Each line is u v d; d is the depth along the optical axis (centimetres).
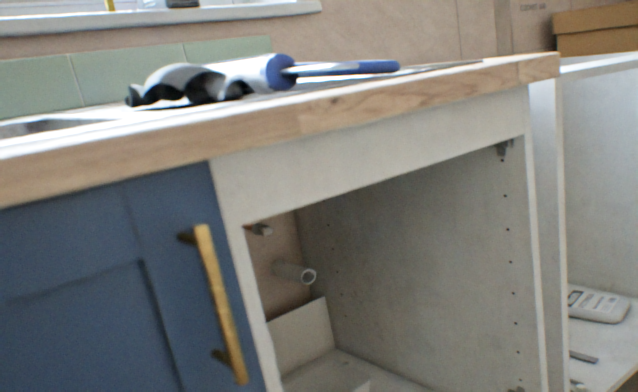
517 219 84.5
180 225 45.1
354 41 131.9
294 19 120.5
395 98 56.0
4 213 37.0
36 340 40.2
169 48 102.9
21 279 38.2
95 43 95.6
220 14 105.6
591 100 134.8
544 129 82.9
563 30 174.9
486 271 92.4
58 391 41.7
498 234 88.0
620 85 129.0
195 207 45.8
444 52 152.5
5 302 37.8
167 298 45.3
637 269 139.6
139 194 42.6
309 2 118.1
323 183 56.9
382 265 111.0
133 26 96.8
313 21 123.7
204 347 48.1
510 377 96.7
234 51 111.3
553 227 86.9
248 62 72.2
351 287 121.0
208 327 48.1
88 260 40.9
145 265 43.8
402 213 101.9
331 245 121.0
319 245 124.2
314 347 129.9
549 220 87.1
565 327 92.1
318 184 56.5
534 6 175.9
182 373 47.1
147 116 49.6
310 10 118.5
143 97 59.7
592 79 133.1
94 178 38.6
